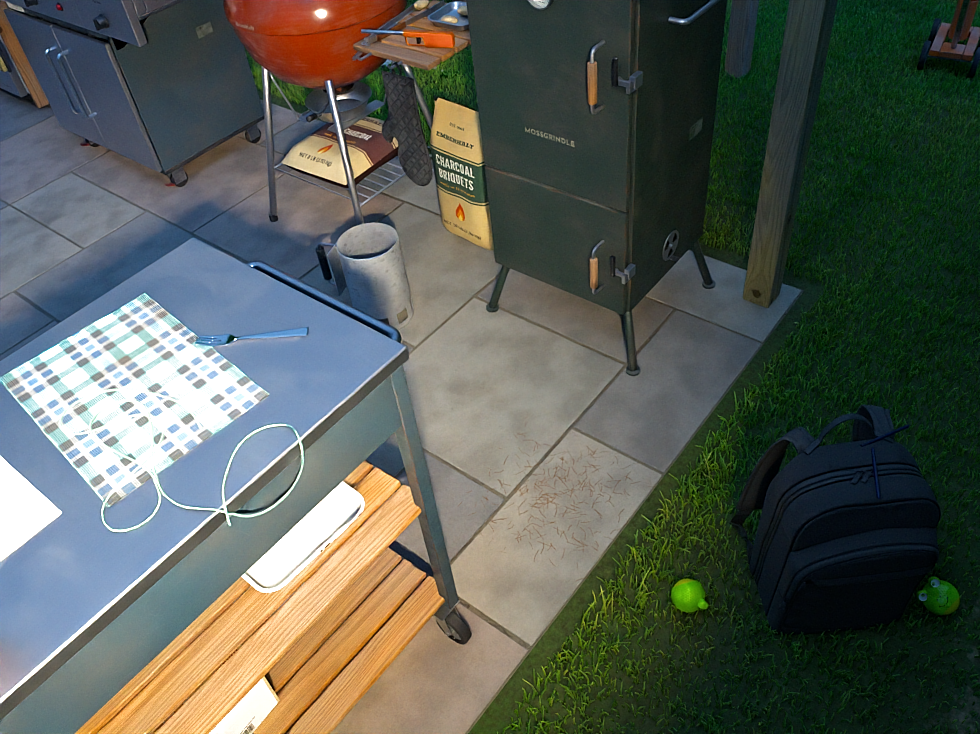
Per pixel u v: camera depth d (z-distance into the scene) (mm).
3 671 928
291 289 1384
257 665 1332
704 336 2495
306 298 1363
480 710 1746
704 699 1711
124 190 3428
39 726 975
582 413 2322
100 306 1398
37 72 3417
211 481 1101
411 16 2488
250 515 1102
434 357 2537
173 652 1363
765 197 2320
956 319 2423
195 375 1250
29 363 1305
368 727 1741
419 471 1450
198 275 1436
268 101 2818
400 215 3108
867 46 3742
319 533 1503
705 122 2212
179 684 1320
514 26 1918
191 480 1105
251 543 1159
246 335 1309
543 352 2510
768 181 2282
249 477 1100
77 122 3470
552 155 2093
